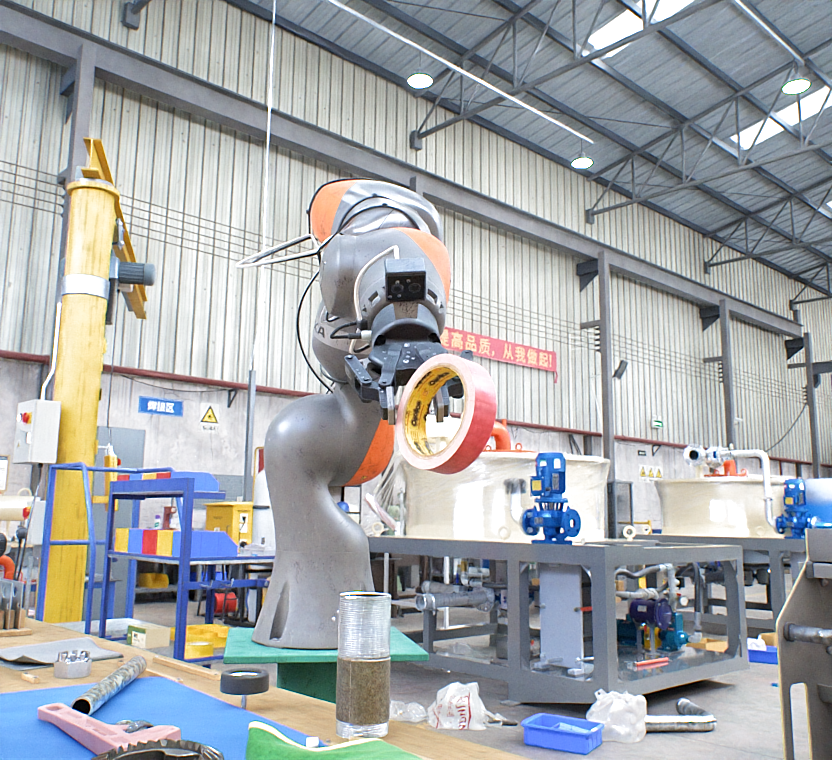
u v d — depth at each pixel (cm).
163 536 329.7
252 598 720.1
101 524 727.3
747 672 578.5
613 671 432.0
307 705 105.0
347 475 150.1
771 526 755.5
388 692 91.9
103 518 729.1
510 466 531.7
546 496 486.4
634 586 830.8
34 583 484.2
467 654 635.9
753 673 575.0
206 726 91.9
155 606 929.4
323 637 137.4
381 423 149.8
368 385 81.1
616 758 364.8
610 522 1130.4
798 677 149.0
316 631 137.7
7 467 747.3
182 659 304.8
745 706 471.7
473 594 559.2
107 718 94.7
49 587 447.7
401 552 553.0
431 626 530.9
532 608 969.1
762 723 432.5
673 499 829.8
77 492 459.8
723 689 518.5
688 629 803.1
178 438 1064.7
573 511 479.9
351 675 90.4
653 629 534.4
